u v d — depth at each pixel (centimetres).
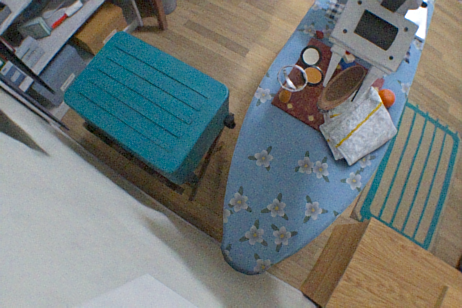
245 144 71.2
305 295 134.2
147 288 21.5
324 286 116.1
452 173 161.0
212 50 182.9
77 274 16.1
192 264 46.5
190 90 97.5
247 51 183.0
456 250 147.4
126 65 99.8
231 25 188.9
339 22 36.5
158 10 168.0
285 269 146.3
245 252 64.0
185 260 46.1
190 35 186.3
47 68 143.4
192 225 148.4
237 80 176.8
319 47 79.1
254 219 66.1
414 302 100.6
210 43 184.5
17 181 23.9
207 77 98.9
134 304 17.0
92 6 140.8
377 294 102.2
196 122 94.2
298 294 127.4
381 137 69.0
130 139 92.4
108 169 151.4
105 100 96.3
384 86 76.5
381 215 153.8
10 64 116.6
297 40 80.1
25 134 53.7
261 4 194.9
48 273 13.6
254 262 63.4
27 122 77.2
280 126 72.6
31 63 127.3
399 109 74.5
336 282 107.6
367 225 110.6
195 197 156.8
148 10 192.9
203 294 31.5
